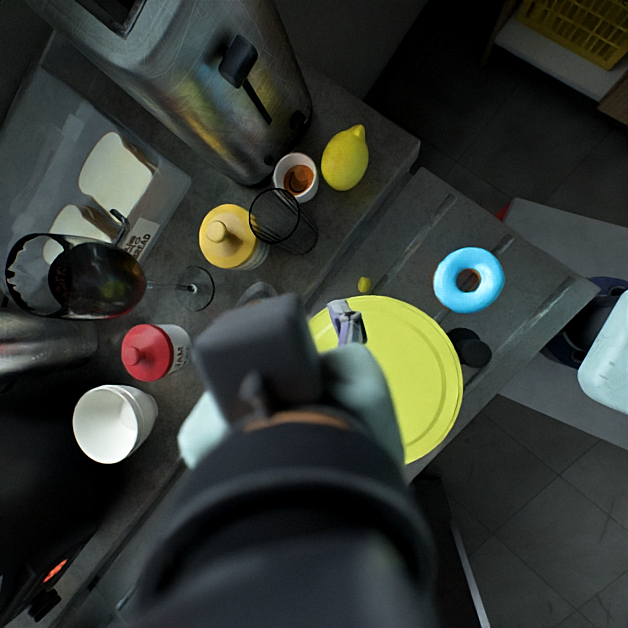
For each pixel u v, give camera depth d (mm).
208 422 63
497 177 1145
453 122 1172
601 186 1072
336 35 823
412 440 350
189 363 462
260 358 52
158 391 478
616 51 892
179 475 542
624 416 500
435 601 758
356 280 448
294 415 53
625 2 786
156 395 479
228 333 52
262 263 425
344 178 348
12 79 415
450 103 1171
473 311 381
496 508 1203
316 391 56
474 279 408
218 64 250
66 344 451
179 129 290
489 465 1201
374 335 355
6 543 368
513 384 535
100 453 432
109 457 427
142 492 495
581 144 1080
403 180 428
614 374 344
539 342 395
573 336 452
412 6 1024
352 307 361
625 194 1058
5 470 383
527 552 1186
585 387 372
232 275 437
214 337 52
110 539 513
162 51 224
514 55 1077
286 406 55
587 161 1078
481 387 415
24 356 404
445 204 412
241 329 52
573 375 513
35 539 398
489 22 1130
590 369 362
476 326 412
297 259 413
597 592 1139
